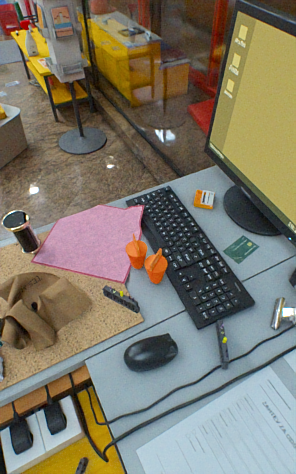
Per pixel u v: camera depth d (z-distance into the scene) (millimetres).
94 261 793
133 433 555
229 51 754
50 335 622
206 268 754
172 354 619
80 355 646
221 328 639
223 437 548
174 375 618
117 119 2787
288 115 644
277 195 732
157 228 847
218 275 739
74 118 3046
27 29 2719
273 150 707
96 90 3161
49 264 788
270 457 529
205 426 560
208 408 578
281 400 585
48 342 620
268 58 653
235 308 692
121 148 2706
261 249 818
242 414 571
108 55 2954
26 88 3484
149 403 586
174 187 983
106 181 2421
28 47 2803
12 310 598
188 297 718
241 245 827
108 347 656
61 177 2460
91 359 640
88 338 665
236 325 683
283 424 560
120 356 643
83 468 628
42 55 2879
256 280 757
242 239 840
